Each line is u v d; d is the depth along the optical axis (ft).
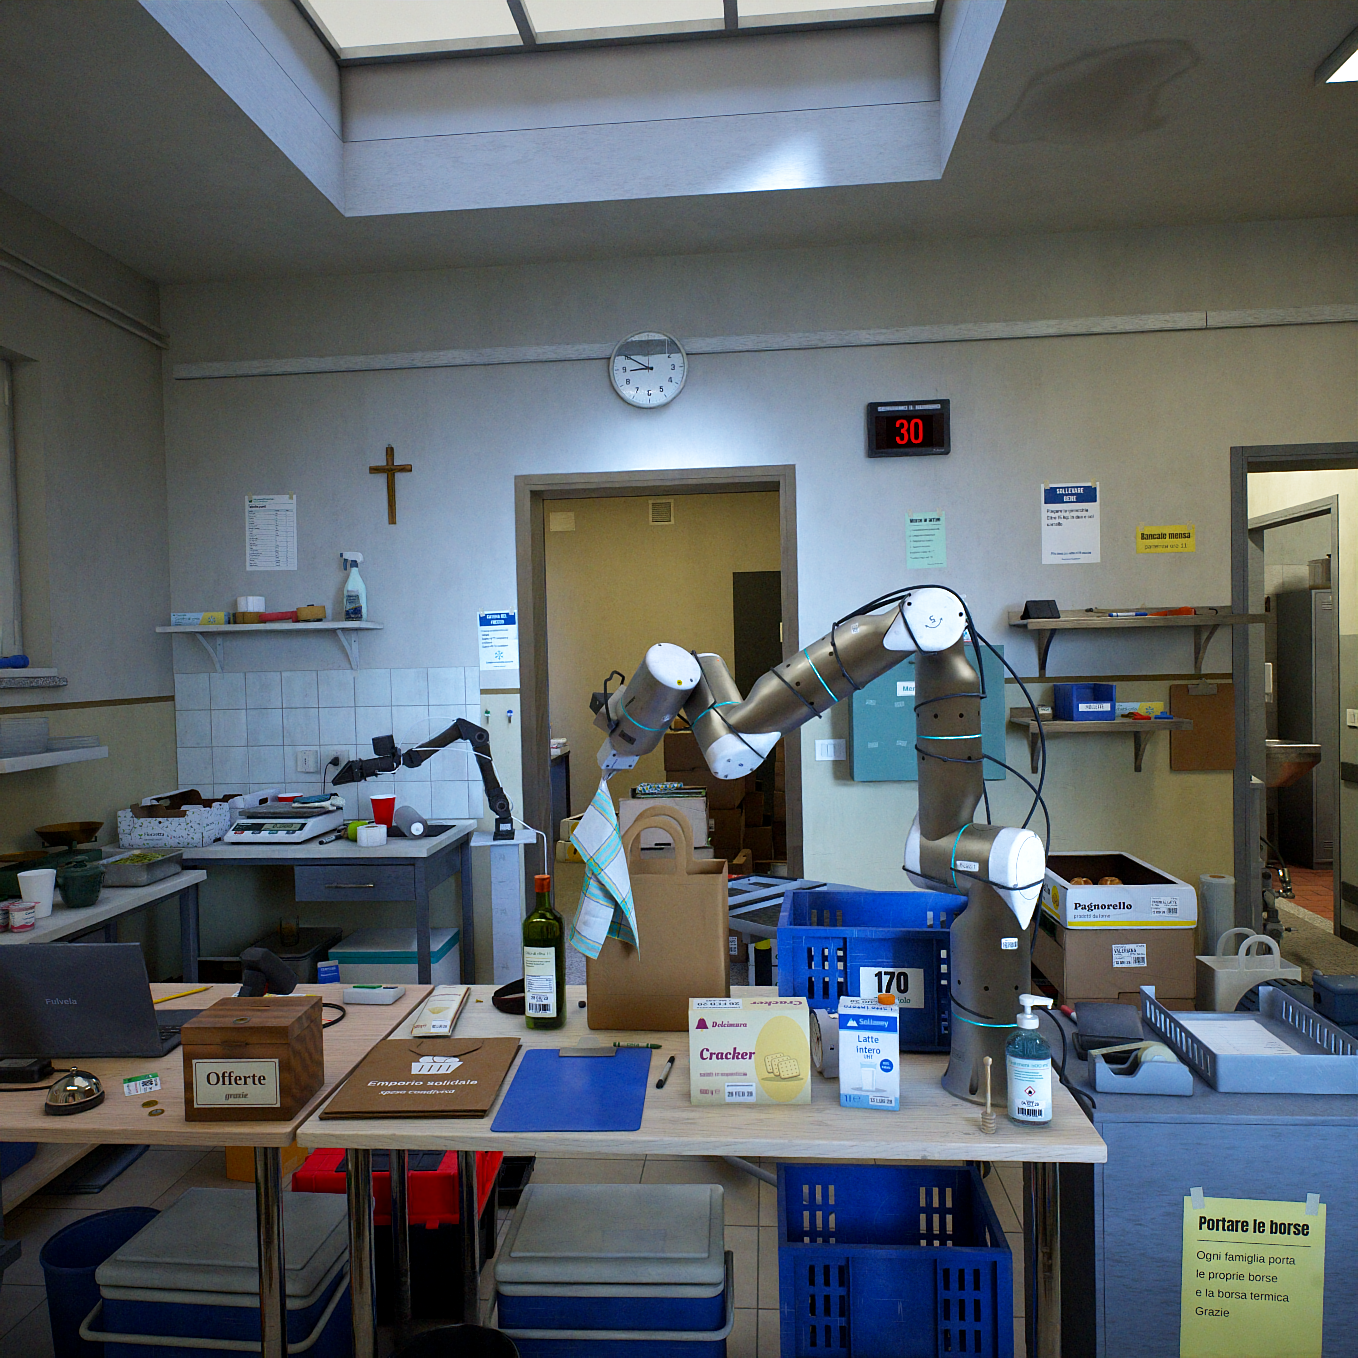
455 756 13.219
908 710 12.084
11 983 5.987
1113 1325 5.264
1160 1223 5.228
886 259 12.561
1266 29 8.371
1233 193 11.406
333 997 7.150
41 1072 5.812
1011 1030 5.242
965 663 5.445
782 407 12.724
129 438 12.684
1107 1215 5.250
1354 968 15.033
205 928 13.585
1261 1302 5.193
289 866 13.458
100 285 12.187
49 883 9.146
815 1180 6.776
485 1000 7.011
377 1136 5.065
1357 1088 5.376
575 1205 6.805
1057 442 12.448
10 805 10.563
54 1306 6.809
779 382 12.718
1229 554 12.312
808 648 5.446
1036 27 8.270
